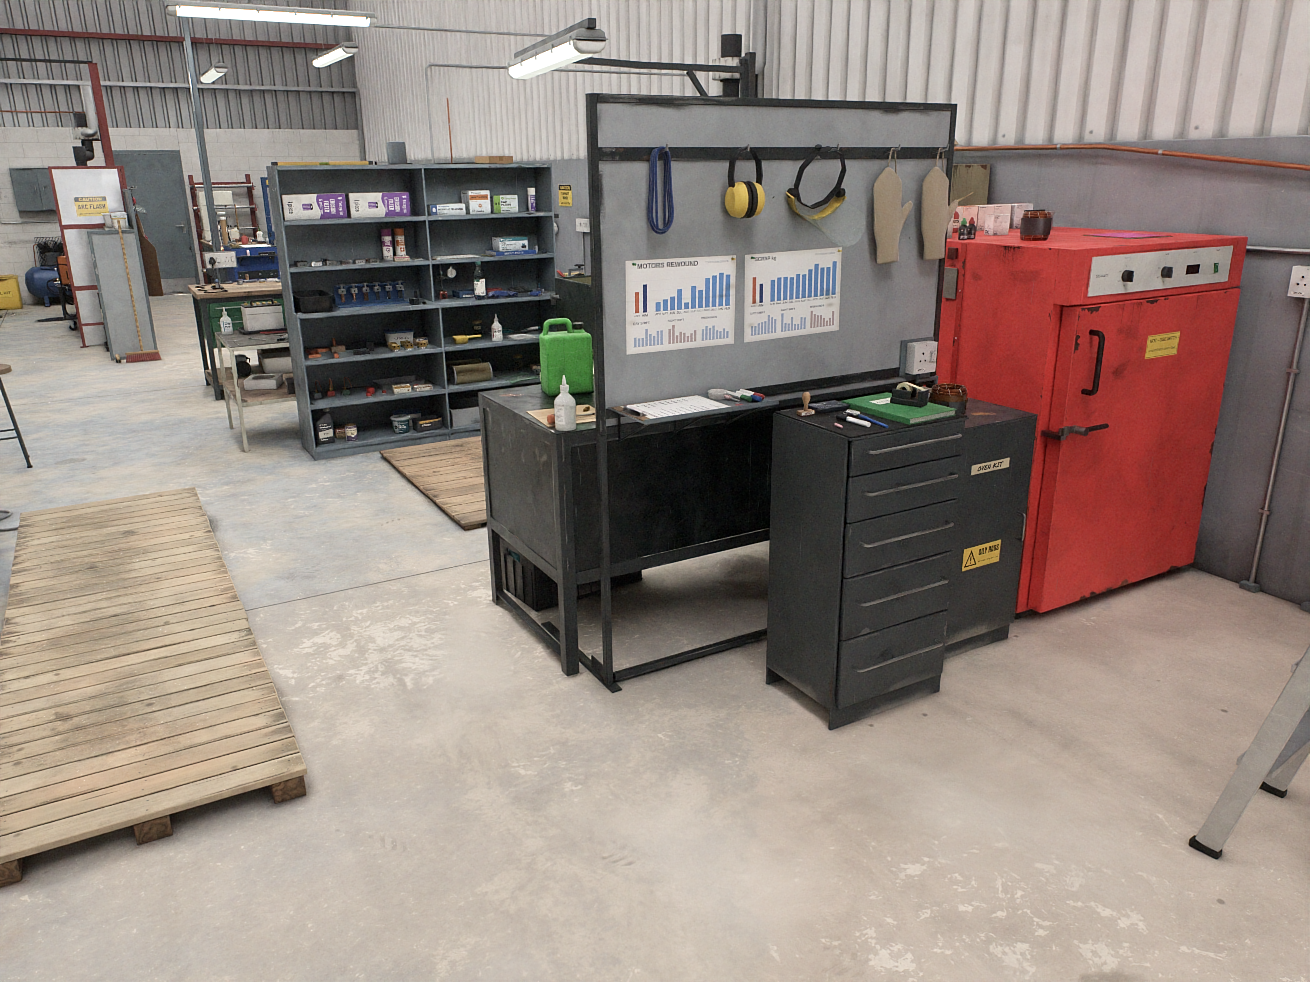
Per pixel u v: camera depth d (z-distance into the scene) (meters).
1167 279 3.701
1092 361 3.599
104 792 2.752
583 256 9.281
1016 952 2.276
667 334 3.206
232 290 7.845
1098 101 4.478
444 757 3.060
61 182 9.978
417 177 6.311
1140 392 3.796
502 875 2.545
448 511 5.143
